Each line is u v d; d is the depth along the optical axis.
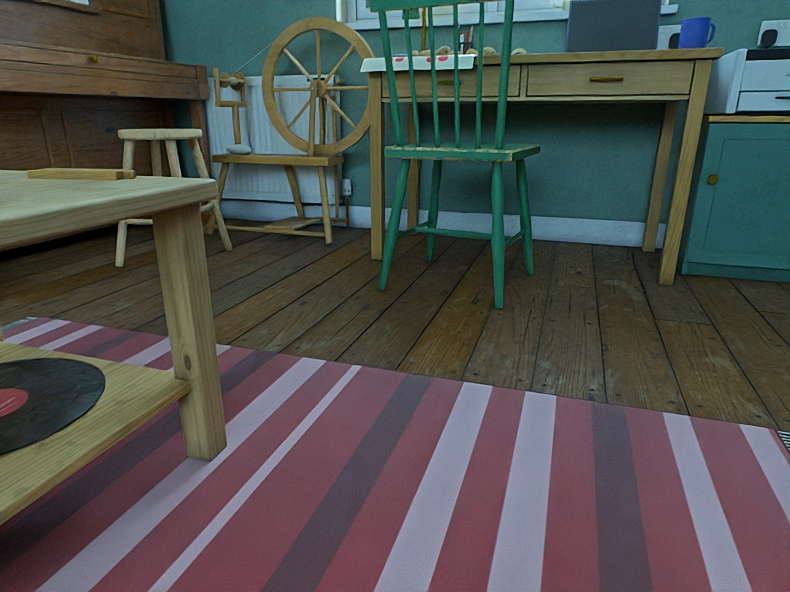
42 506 0.779
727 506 0.780
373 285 1.814
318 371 1.191
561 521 0.751
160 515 0.762
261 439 0.941
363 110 2.562
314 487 0.820
